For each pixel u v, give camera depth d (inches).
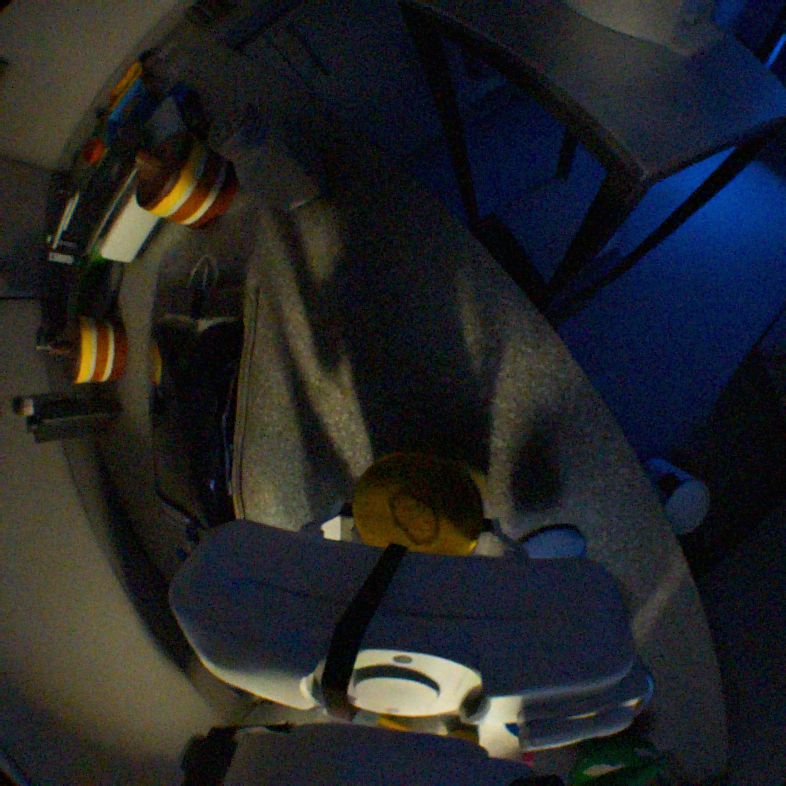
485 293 7.78
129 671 8.44
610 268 31.05
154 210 8.25
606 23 4.83
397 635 3.22
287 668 2.95
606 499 7.08
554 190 28.77
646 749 4.46
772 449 27.77
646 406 35.54
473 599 4.39
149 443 12.44
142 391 12.39
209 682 11.35
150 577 13.29
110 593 10.74
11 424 9.79
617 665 2.78
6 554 6.27
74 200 11.48
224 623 3.08
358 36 17.45
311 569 4.80
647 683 2.60
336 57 18.87
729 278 29.53
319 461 9.46
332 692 2.83
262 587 4.32
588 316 37.44
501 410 7.83
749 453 29.61
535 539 7.53
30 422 8.68
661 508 6.57
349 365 8.98
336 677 2.84
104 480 14.28
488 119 38.79
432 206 8.02
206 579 3.95
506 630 3.84
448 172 41.51
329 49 17.69
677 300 33.06
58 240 13.49
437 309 8.17
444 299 8.10
